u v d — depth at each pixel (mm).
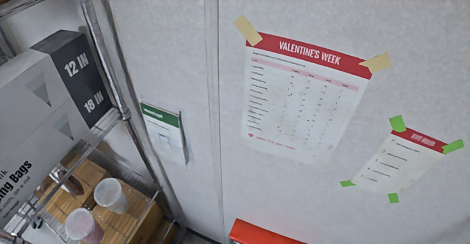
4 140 293
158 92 538
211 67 416
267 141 488
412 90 285
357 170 446
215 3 324
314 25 291
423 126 312
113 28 448
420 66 257
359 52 288
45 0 475
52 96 386
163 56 447
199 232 1460
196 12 349
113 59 524
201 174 753
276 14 303
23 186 346
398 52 261
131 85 568
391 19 239
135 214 971
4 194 302
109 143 982
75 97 449
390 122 336
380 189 454
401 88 292
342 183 493
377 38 264
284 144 475
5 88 279
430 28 220
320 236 750
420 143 333
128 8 393
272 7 298
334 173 482
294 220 728
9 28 704
